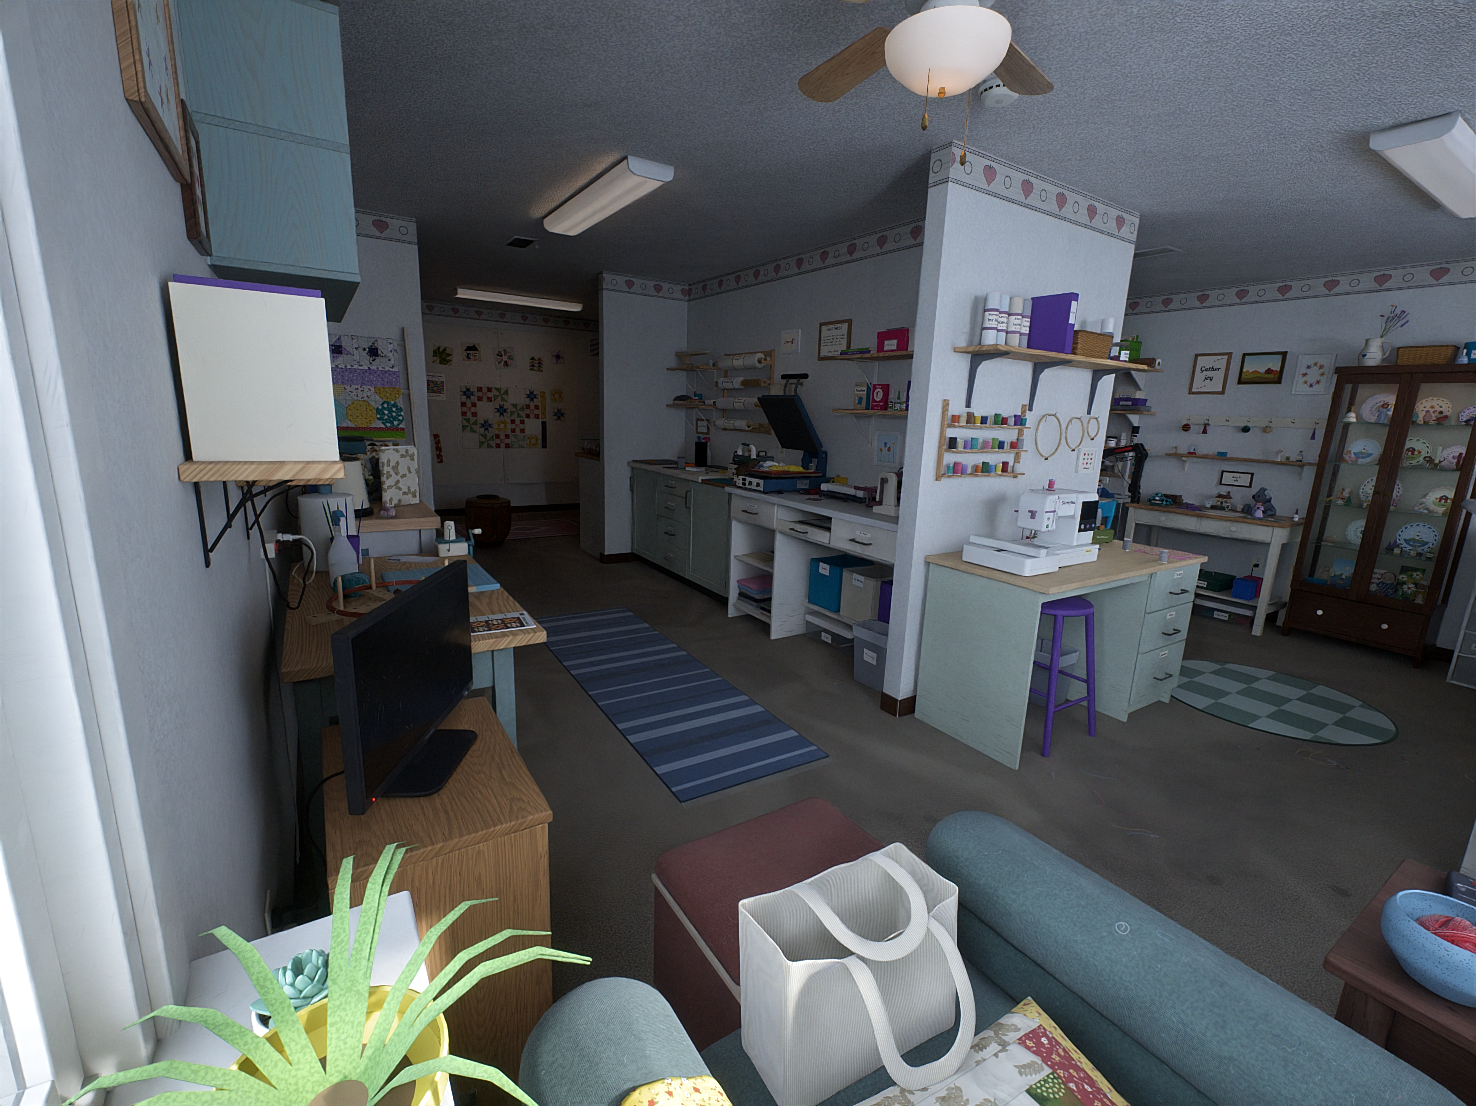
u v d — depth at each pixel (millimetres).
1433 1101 704
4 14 359
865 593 3485
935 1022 906
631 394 5397
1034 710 3068
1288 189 2810
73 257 482
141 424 628
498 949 1152
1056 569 2566
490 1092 1201
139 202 715
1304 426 4415
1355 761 2709
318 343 858
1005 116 2243
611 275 5111
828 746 2659
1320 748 2809
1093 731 2824
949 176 2473
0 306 352
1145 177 2740
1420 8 1592
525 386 7706
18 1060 417
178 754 641
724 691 3127
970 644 2660
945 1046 899
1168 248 3786
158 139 804
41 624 385
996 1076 762
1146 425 5264
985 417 2792
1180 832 2186
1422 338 3927
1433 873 1114
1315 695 3365
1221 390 4798
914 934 820
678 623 4105
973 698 2670
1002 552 2561
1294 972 1637
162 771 579
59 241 409
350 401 3706
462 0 1714
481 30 1850
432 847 1051
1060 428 3157
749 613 4093
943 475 2749
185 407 862
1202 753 2725
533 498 8047
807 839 1438
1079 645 3136
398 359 3917
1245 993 820
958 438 2799
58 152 472
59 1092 401
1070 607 2642
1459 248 3575
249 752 1129
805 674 3383
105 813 427
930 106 2193
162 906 483
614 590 4782
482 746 1361
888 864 912
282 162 1249
